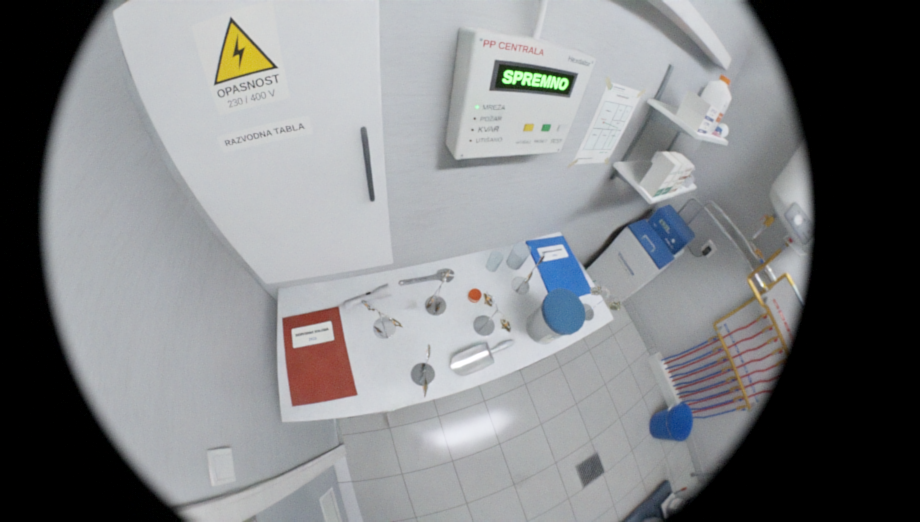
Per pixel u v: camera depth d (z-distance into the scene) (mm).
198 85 208
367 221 493
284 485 385
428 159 569
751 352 521
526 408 1200
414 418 1164
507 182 705
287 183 370
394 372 652
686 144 860
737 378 542
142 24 113
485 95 404
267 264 505
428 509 775
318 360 639
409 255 855
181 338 317
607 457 885
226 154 294
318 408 551
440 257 924
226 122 261
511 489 845
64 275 92
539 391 1270
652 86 535
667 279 1259
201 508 121
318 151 347
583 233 1191
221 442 289
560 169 727
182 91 202
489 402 1238
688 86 555
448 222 773
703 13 313
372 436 1069
